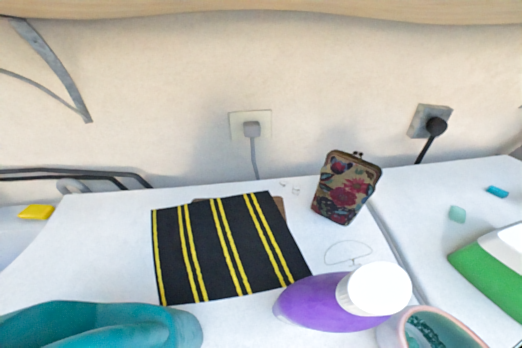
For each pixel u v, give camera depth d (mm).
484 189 450
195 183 589
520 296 220
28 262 300
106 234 363
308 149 546
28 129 368
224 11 273
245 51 339
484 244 238
